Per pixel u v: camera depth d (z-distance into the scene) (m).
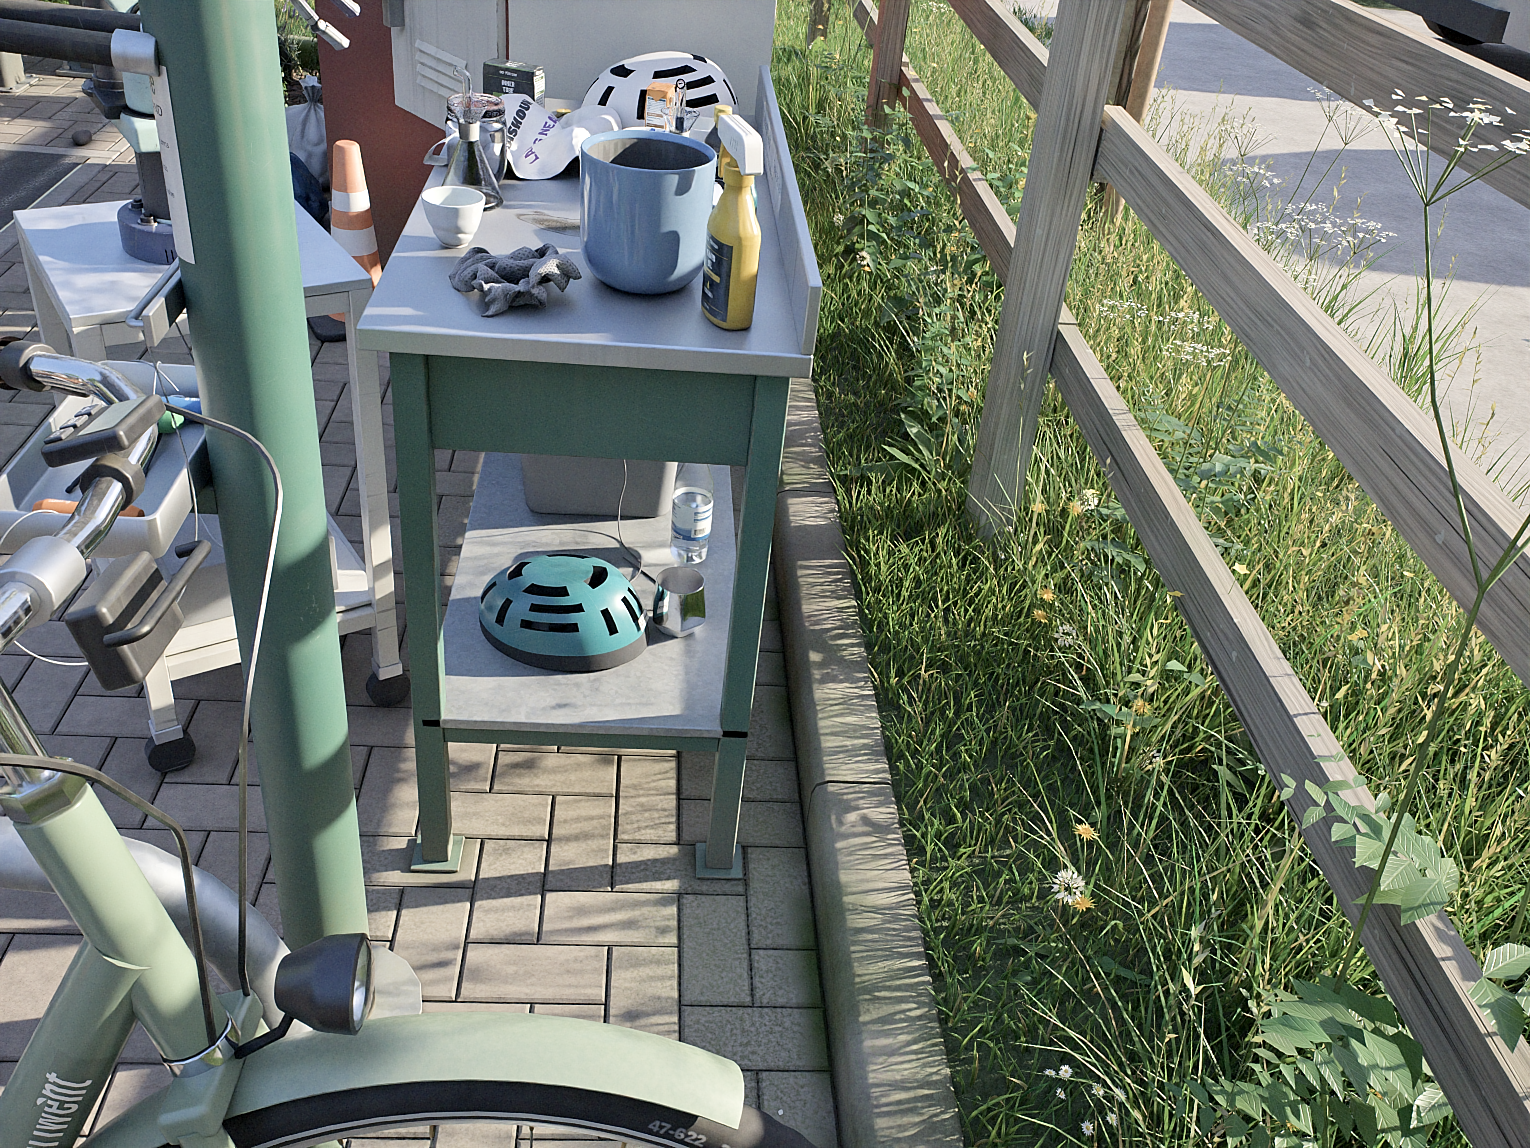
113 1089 1.607
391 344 1.465
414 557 1.648
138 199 1.810
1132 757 2.056
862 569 2.565
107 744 2.094
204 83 1.027
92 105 4.798
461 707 1.818
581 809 2.075
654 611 1.968
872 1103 1.579
